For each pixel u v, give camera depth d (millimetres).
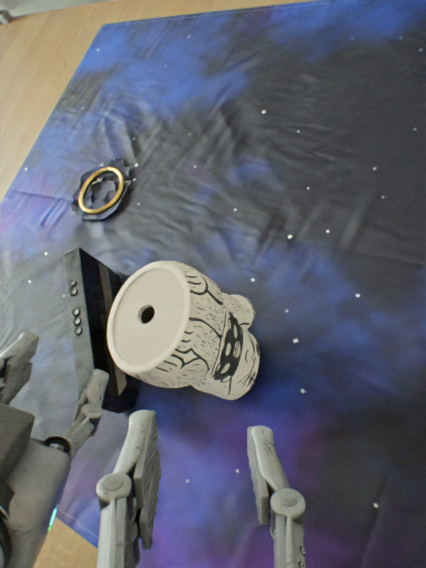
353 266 406
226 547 359
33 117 735
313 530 339
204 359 292
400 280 384
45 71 777
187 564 367
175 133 574
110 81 681
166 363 278
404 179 418
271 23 580
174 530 382
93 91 690
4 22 920
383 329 374
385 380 358
